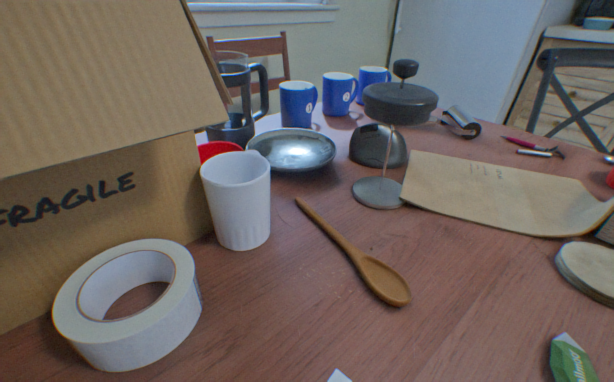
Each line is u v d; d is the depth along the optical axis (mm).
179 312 253
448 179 514
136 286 318
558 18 1558
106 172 271
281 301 307
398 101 347
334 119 755
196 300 280
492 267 354
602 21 1312
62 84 174
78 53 180
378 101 357
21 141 161
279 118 750
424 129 715
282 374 249
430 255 368
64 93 174
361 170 540
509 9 1409
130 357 238
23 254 254
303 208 430
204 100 224
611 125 1408
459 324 291
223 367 252
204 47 287
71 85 177
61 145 171
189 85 218
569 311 307
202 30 1164
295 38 1462
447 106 1797
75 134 175
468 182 508
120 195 288
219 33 1212
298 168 478
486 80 1590
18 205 236
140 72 200
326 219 421
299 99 640
